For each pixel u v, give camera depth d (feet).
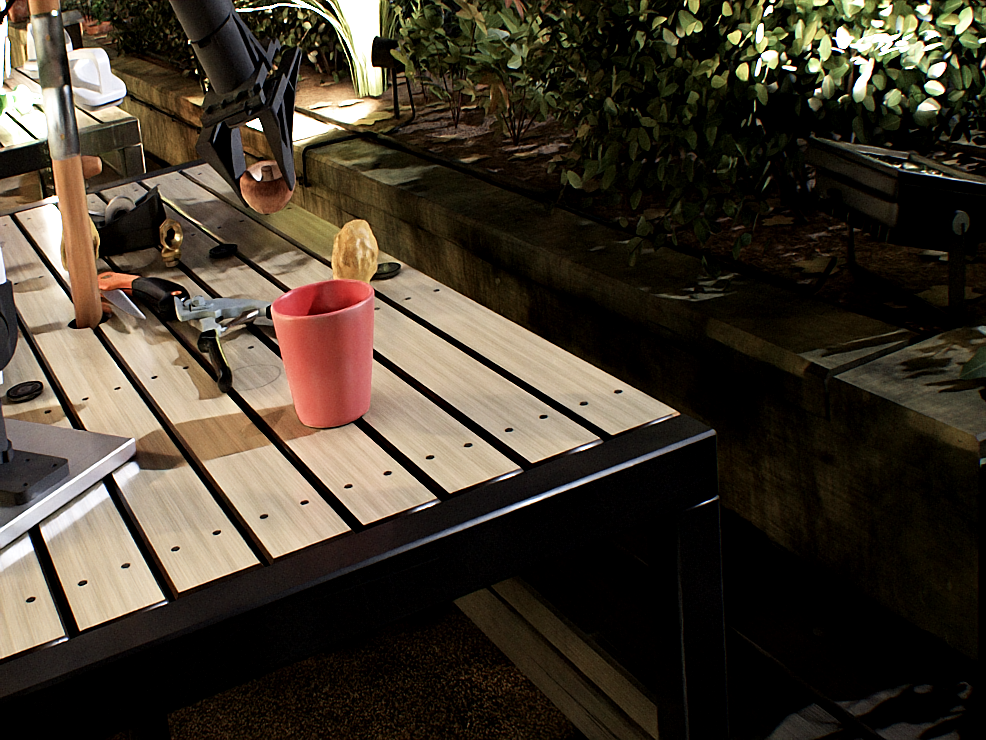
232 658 3.414
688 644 3.956
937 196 5.065
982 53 6.195
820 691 4.583
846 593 5.203
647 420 4.007
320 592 3.476
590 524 3.755
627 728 5.727
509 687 7.912
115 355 5.455
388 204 8.773
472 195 8.139
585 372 4.420
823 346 5.185
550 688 6.376
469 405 4.331
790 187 6.838
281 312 4.464
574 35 6.521
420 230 8.545
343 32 12.798
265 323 5.445
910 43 5.802
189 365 5.137
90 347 5.548
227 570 3.598
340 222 9.946
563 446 3.938
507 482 3.785
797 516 5.408
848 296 5.725
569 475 3.760
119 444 4.376
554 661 6.285
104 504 4.122
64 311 6.091
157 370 5.147
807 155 5.679
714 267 6.013
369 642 8.609
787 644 4.857
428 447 4.093
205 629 3.373
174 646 3.349
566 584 5.486
